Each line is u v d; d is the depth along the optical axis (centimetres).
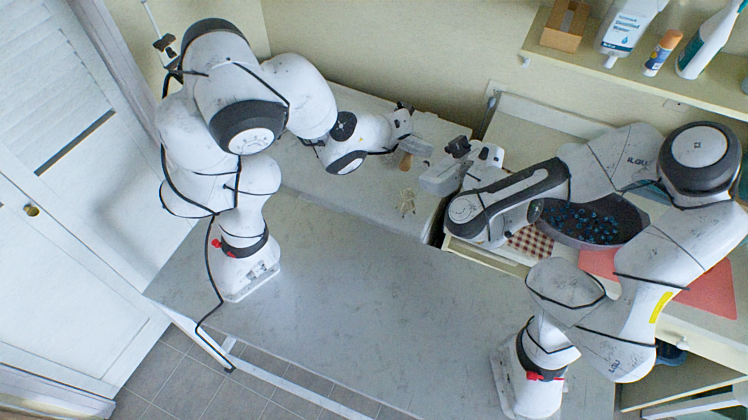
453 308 111.2
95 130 120.1
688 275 66.1
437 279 115.9
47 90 104.9
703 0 102.8
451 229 84.8
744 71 104.7
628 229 120.0
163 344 188.7
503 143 143.0
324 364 102.0
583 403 98.8
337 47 164.4
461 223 82.2
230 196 86.9
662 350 155.9
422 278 115.9
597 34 106.7
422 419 98.1
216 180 76.2
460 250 136.8
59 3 98.8
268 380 162.1
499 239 88.8
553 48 107.3
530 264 118.8
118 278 150.9
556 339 82.5
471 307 111.5
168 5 125.2
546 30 104.6
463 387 100.0
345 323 107.9
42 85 102.5
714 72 104.1
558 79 134.9
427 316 109.7
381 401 100.0
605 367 70.2
